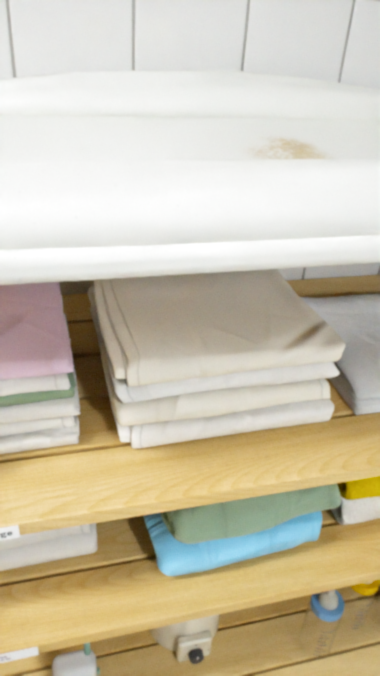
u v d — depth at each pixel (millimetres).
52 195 330
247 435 621
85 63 715
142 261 343
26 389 538
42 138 550
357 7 763
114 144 548
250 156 542
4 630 621
